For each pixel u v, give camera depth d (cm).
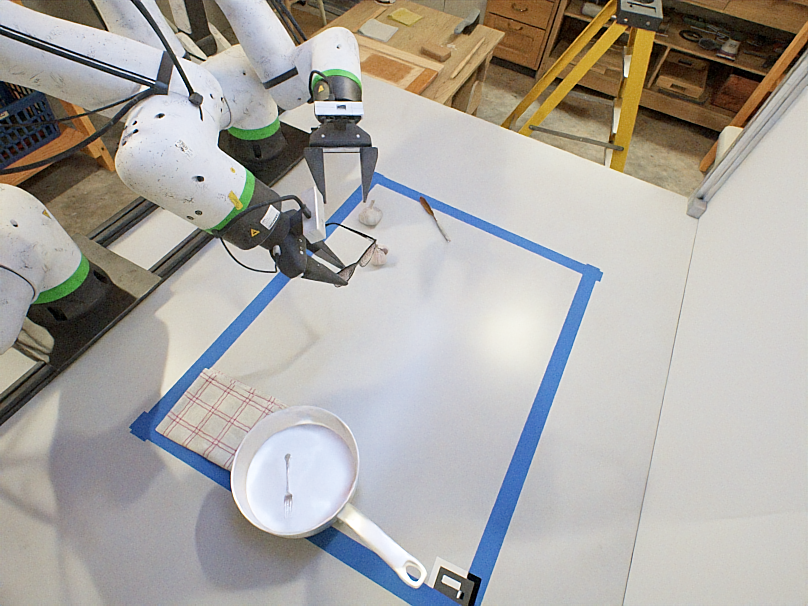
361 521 66.0
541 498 79.8
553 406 90.1
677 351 97.8
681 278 113.4
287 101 98.8
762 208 90.5
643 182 134.4
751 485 56.1
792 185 82.8
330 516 68.1
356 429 83.8
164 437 79.8
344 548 72.5
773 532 49.4
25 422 79.1
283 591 68.5
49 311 83.5
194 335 91.8
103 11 78.9
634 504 80.7
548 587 72.1
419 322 98.6
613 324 103.2
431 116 143.8
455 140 137.7
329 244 109.1
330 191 119.7
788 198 82.0
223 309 95.9
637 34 178.5
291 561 70.8
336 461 79.5
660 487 77.5
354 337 95.0
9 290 66.6
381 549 63.2
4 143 201.6
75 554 68.8
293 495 75.7
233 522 73.2
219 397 84.4
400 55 184.3
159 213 109.7
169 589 67.4
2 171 52.7
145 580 67.7
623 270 113.2
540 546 75.4
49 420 79.7
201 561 69.8
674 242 120.7
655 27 174.8
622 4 175.9
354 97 88.5
